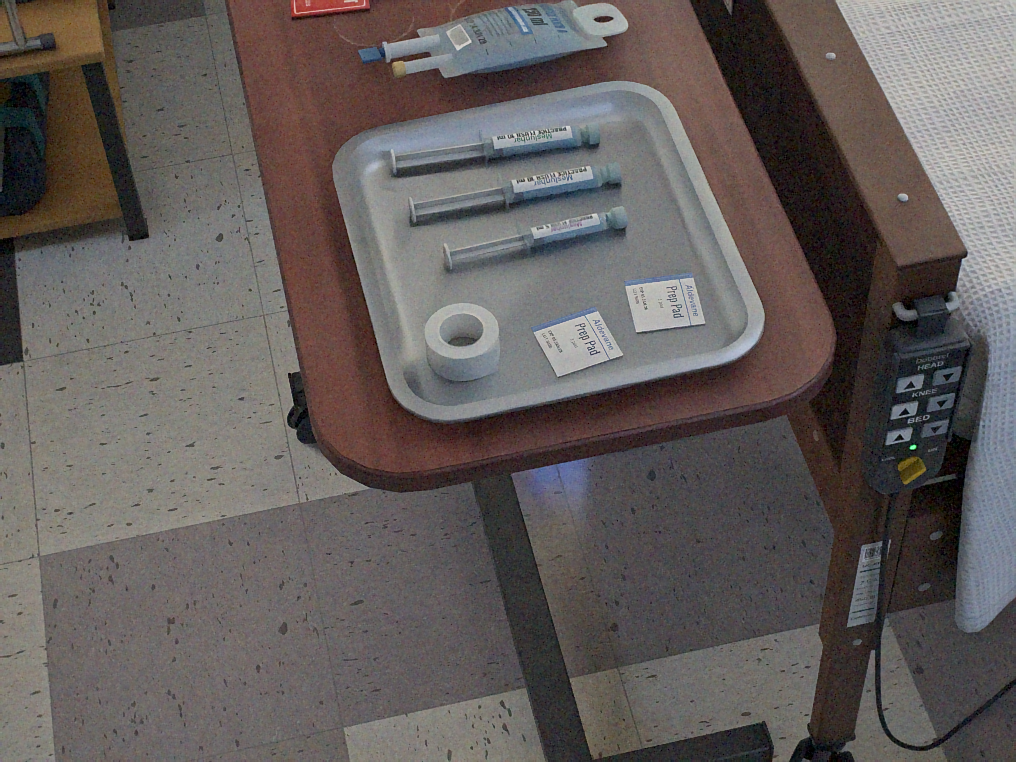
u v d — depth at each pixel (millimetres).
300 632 2103
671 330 1342
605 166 1430
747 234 1404
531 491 2214
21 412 2320
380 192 1441
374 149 1457
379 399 1317
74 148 2536
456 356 1301
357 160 1448
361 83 1527
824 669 1784
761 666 2053
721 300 1354
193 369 2353
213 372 2349
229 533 2193
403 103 1510
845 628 1704
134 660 2089
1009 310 1457
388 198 1437
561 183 1420
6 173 2446
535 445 1286
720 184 1438
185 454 2269
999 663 2044
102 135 2352
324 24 1575
